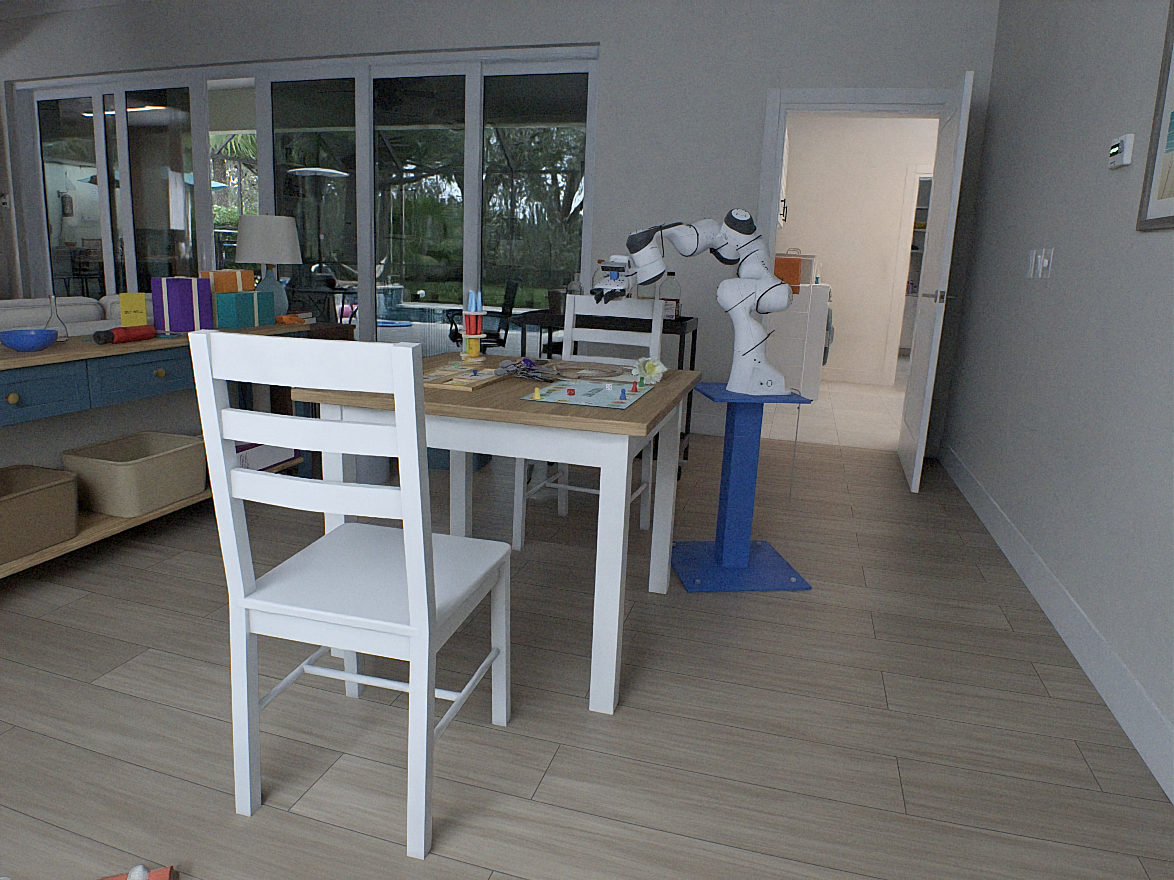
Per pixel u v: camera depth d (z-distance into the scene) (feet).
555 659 6.832
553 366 7.382
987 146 13.292
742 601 8.187
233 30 17.455
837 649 7.204
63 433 8.558
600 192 15.857
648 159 15.441
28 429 8.120
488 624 7.435
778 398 8.235
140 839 4.443
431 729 4.393
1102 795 5.173
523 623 7.488
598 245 16.104
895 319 24.171
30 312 8.461
